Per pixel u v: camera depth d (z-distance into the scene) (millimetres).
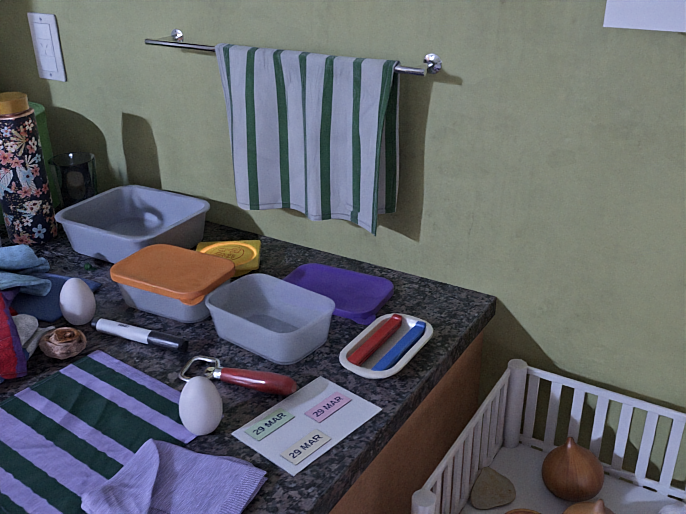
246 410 764
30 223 1126
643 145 804
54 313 945
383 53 932
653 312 870
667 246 832
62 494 657
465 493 881
